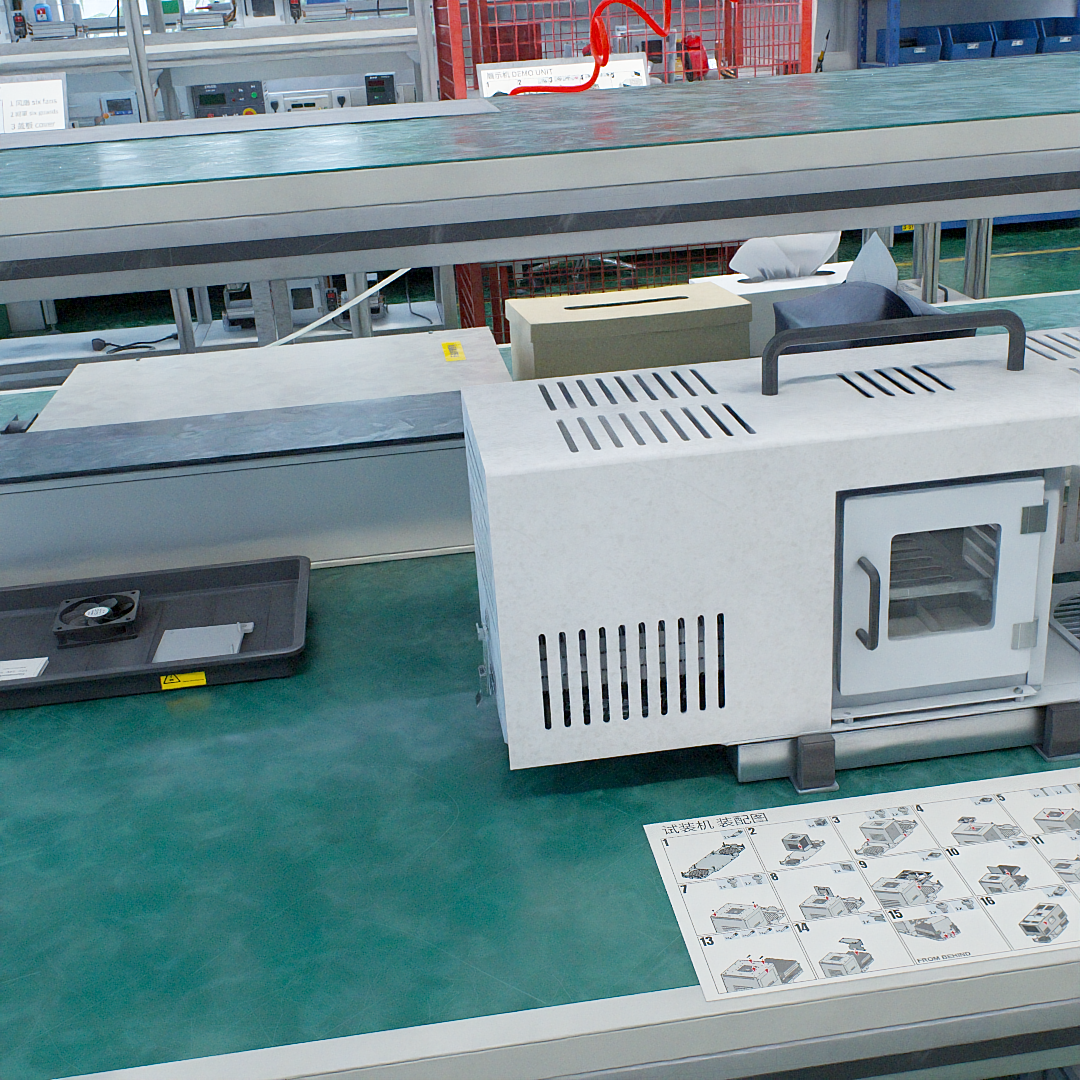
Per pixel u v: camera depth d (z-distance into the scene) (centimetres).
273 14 392.1
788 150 84.9
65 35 376.9
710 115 99.3
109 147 106.2
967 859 70.3
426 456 110.4
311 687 93.0
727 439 70.6
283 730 87.6
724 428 87.3
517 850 73.6
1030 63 130.4
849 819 74.3
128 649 99.5
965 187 87.1
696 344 153.4
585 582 71.5
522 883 70.9
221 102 563.8
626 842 73.7
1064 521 111.5
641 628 75.8
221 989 64.6
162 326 427.1
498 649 74.1
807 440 70.3
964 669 77.5
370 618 102.9
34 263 80.9
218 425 117.3
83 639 100.6
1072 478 92.2
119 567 110.3
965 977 62.3
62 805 80.8
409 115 116.1
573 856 72.8
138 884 72.9
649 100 116.7
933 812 74.4
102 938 68.8
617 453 69.6
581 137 90.0
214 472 108.6
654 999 62.1
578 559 71.0
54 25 375.6
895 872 69.7
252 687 93.5
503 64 342.2
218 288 662.3
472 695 90.4
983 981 62.6
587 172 83.7
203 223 81.5
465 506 112.5
